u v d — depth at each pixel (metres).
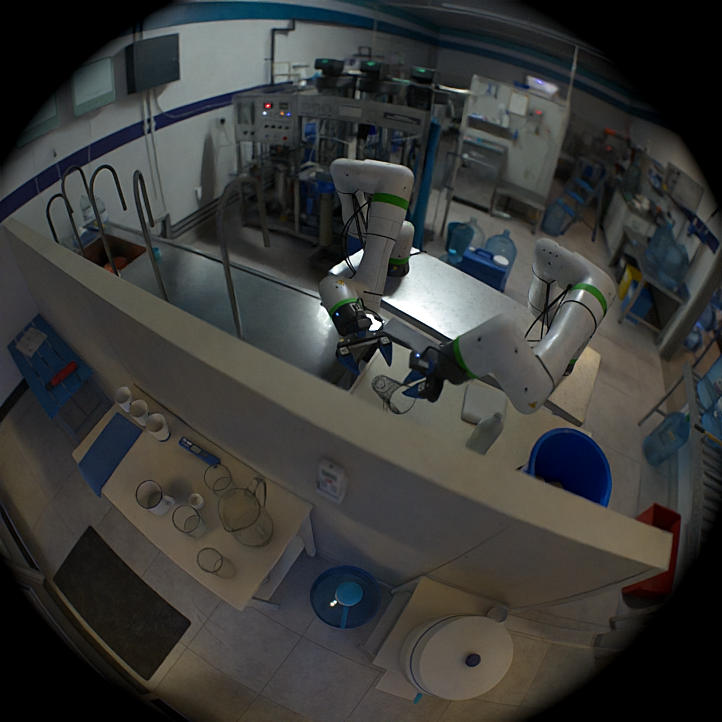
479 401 1.177
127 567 1.348
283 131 2.409
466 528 0.620
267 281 1.521
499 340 0.694
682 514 1.391
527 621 1.281
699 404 1.394
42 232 1.649
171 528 0.875
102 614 1.130
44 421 1.808
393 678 0.867
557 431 0.815
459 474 0.555
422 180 2.206
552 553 0.539
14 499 1.395
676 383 1.665
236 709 0.950
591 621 1.208
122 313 0.777
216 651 1.155
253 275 1.546
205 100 2.347
